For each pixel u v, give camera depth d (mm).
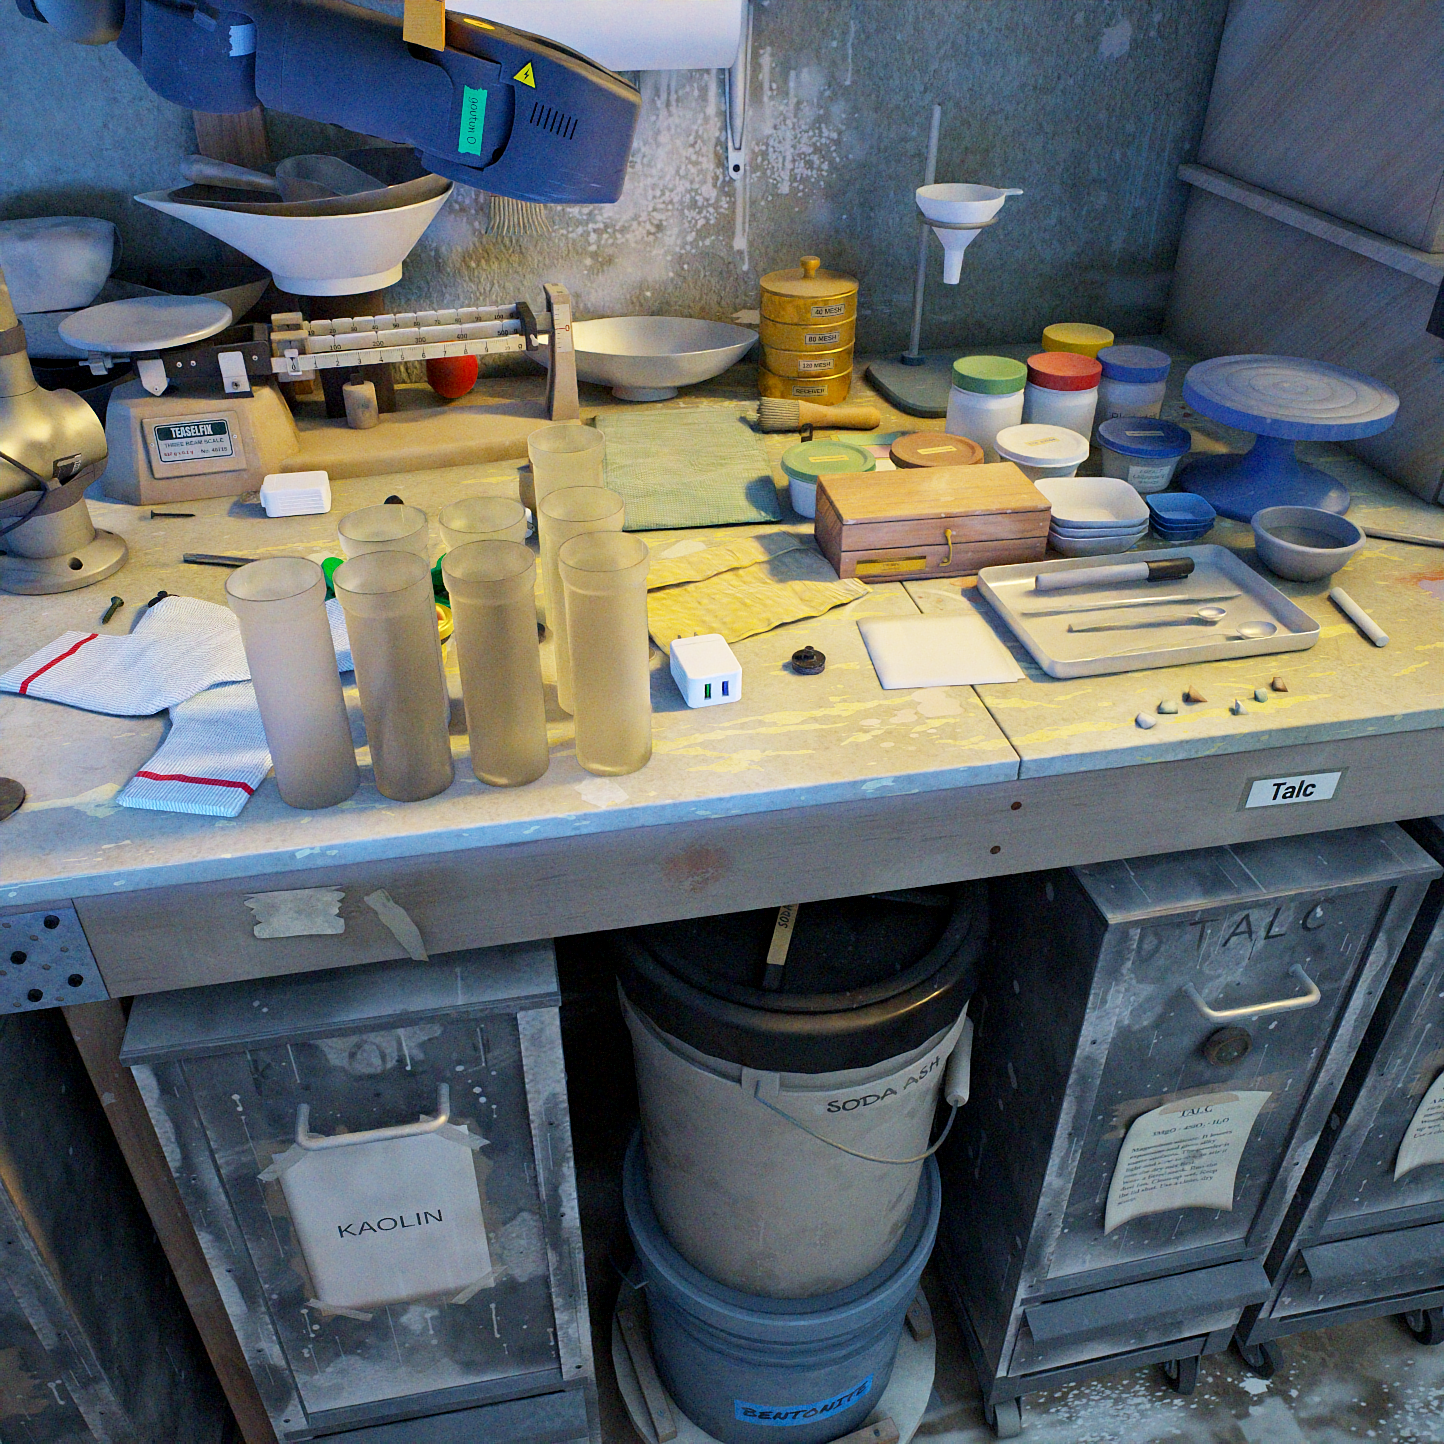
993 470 1078
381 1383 1104
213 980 811
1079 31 1362
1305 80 1265
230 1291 980
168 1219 990
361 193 1118
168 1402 1109
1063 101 1400
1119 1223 1173
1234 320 1426
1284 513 1066
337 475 1207
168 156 1260
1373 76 1173
